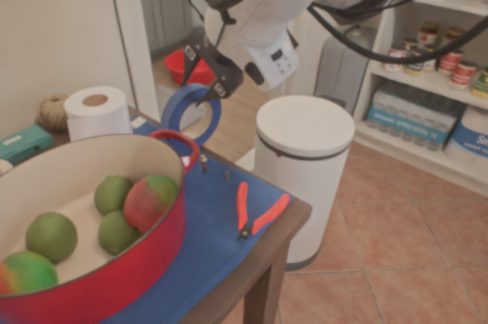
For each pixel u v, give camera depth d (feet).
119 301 1.350
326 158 3.261
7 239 1.550
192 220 1.803
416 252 4.663
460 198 5.449
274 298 2.457
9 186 1.508
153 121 2.479
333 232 4.878
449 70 5.314
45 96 2.470
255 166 3.822
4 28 2.087
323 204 3.784
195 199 1.916
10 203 1.533
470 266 4.522
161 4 8.163
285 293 4.168
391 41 5.741
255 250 1.678
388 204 5.310
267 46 1.333
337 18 1.361
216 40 1.338
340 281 4.308
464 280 4.366
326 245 4.708
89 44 2.557
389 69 5.411
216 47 1.360
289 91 5.657
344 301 4.112
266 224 1.791
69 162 1.691
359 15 1.285
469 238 4.864
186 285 1.526
